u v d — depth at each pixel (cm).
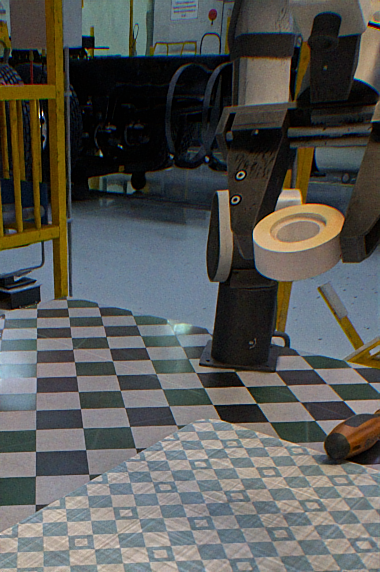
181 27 1146.6
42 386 75.5
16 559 48.0
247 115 43.6
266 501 54.2
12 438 64.6
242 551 48.5
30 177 664.2
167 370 79.2
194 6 1117.9
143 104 727.4
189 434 64.5
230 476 57.6
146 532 50.6
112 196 710.2
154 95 595.3
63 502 54.4
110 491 55.7
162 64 577.4
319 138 43.3
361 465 59.0
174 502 54.2
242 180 43.4
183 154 770.5
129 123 670.1
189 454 61.1
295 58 502.8
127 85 608.7
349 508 53.2
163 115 638.9
